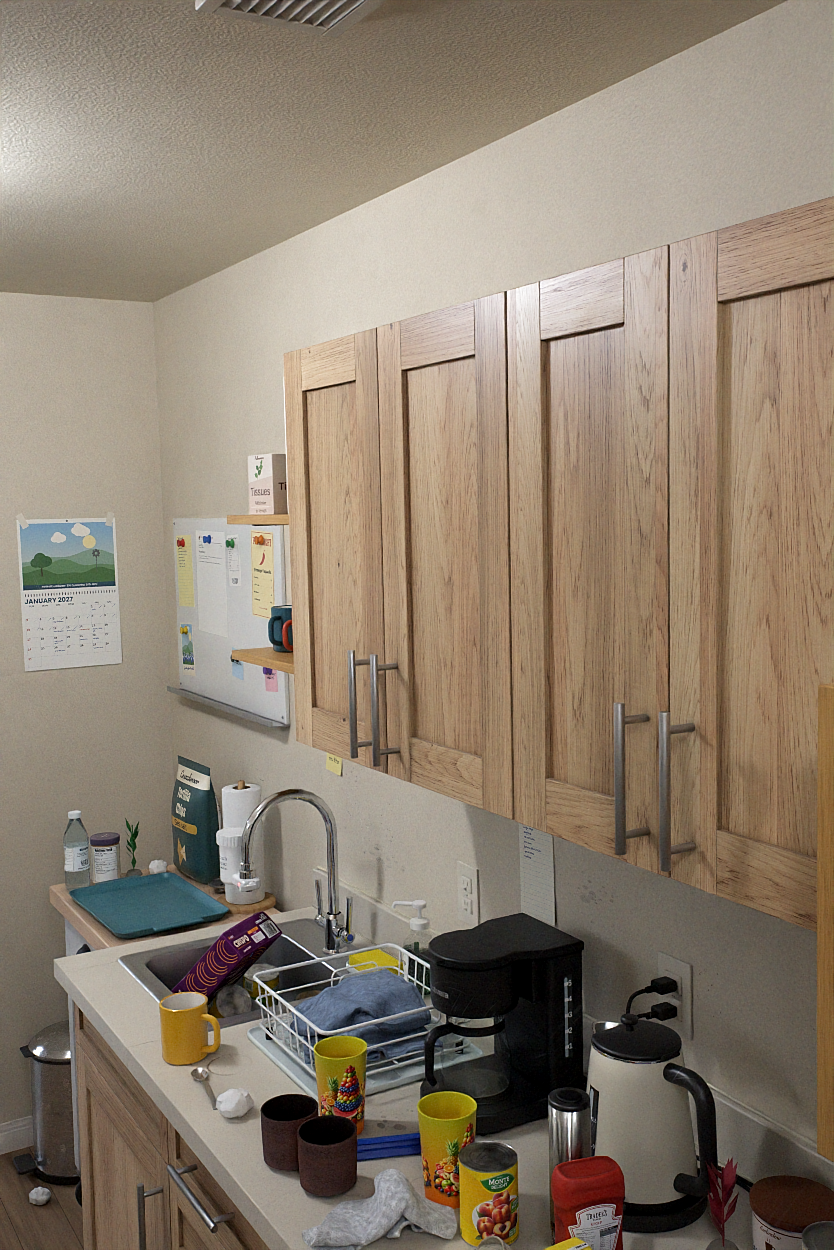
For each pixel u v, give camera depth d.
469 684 1.706
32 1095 3.477
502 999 1.859
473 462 1.659
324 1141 1.760
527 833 2.164
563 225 1.964
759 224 1.189
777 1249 1.480
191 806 3.239
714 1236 1.597
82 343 3.571
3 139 2.050
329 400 2.016
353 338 1.914
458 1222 1.636
